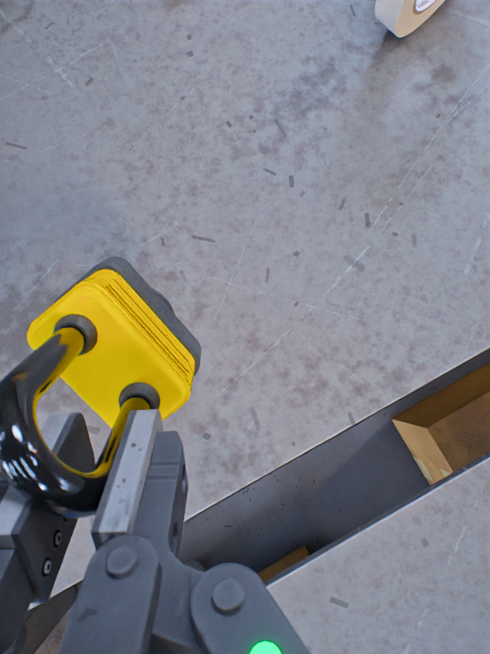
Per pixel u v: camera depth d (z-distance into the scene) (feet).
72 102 1.128
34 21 1.154
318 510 3.156
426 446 2.751
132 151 1.112
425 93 1.118
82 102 1.128
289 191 1.095
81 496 0.313
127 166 1.108
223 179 1.101
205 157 1.108
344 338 1.054
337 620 0.986
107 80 1.133
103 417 0.514
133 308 0.532
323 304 1.063
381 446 3.198
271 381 1.045
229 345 1.056
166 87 1.129
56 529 0.340
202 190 1.098
